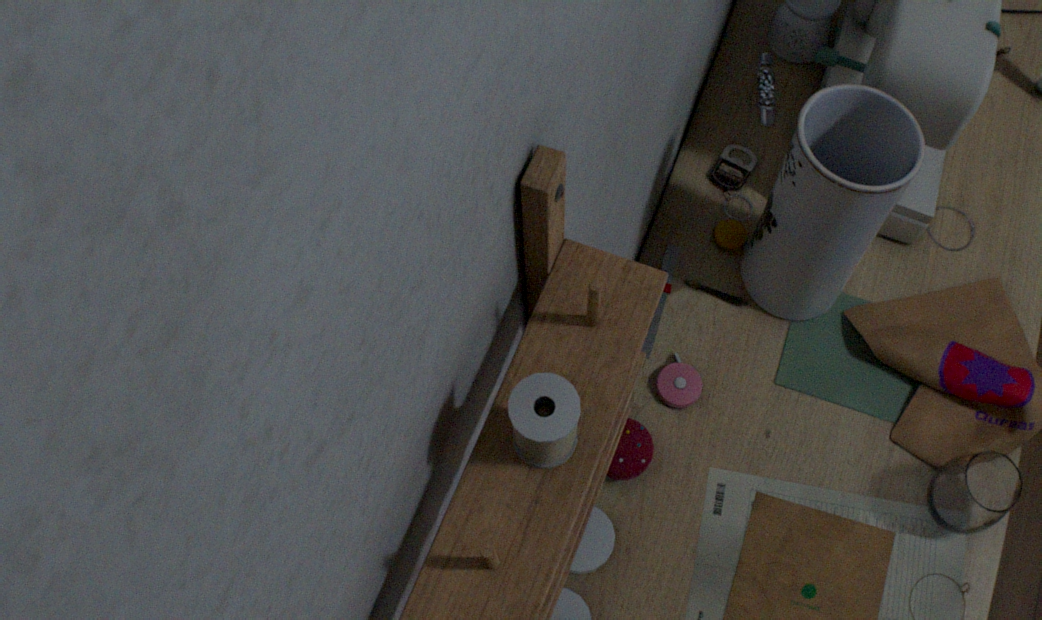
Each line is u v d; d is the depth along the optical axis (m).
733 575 0.874
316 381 0.206
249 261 0.155
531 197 0.332
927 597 0.855
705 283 1.014
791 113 1.113
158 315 0.132
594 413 0.359
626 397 0.466
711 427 0.941
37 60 0.090
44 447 0.113
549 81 0.325
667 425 0.944
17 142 0.091
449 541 0.339
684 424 0.944
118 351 0.124
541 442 0.313
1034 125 1.101
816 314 0.980
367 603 0.329
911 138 0.775
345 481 0.253
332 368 0.213
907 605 0.852
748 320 0.993
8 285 0.097
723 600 0.864
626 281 0.384
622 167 0.619
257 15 0.129
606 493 0.915
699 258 1.027
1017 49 1.158
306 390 0.202
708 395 0.957
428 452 0.343
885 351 0.938
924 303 0.994
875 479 0.910
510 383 0.365
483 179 0.286
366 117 0.182
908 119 0.771
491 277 0.345
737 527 0.895
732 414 0.947
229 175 0.139
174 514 0.157
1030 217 1.041
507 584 0.331
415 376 0.288
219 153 0.133
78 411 0.119
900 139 0.796
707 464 0.924
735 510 0.902
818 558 0.876
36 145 0.094
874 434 0.932
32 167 0.095
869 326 0.959
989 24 0.800
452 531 0.340
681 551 0.887
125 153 0.111
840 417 0.941
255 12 0.129
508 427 0.358
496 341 0.398
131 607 0.151
